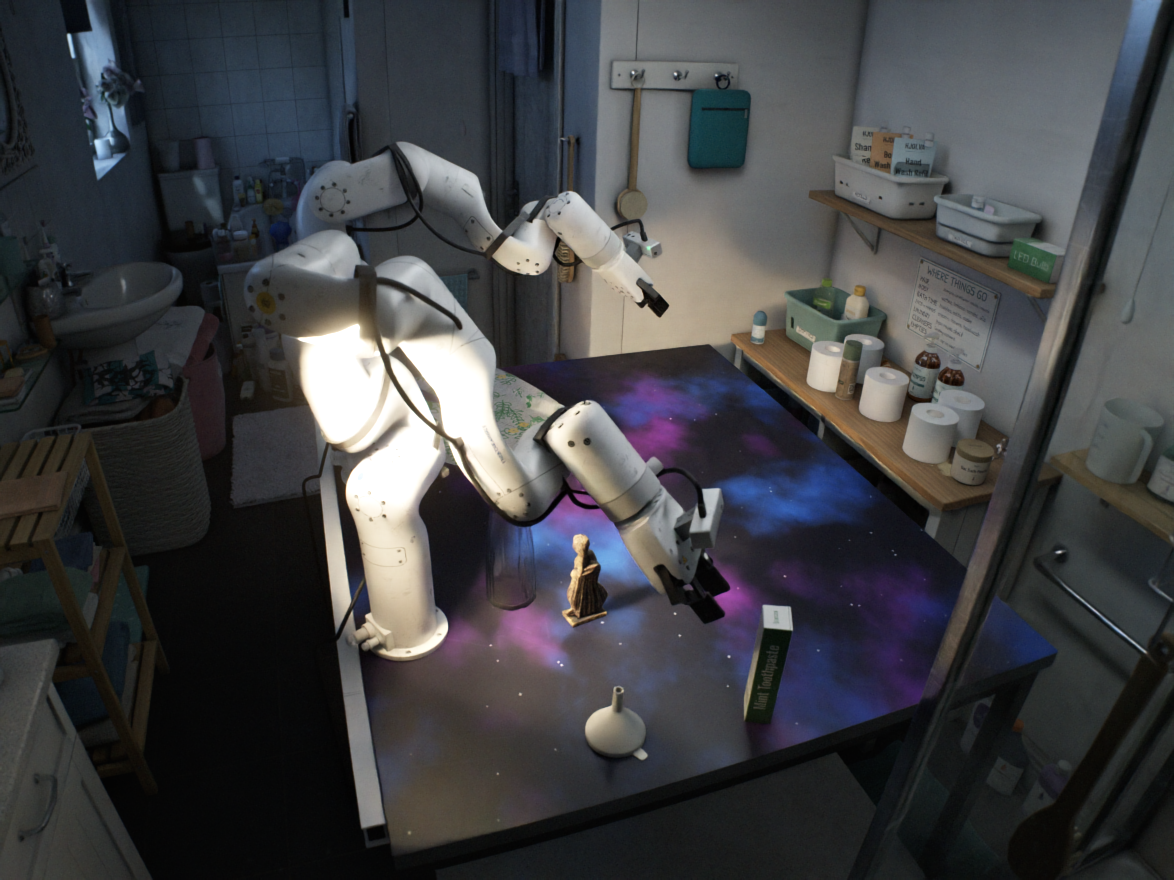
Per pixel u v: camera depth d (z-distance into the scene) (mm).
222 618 2386
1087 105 1506
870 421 1907
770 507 1510
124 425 2381
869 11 2068
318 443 1672
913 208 1890
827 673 1136
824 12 2037
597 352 2316
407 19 2727
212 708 2073
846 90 2173
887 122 1993
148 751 1930
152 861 1667
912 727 988
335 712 2093
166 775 1872
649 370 2033
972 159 1830
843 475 1618
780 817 1602
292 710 2088
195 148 4677
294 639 2326
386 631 1124
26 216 2426
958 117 1846
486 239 1324
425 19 2748
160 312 2590
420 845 877
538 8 2385
